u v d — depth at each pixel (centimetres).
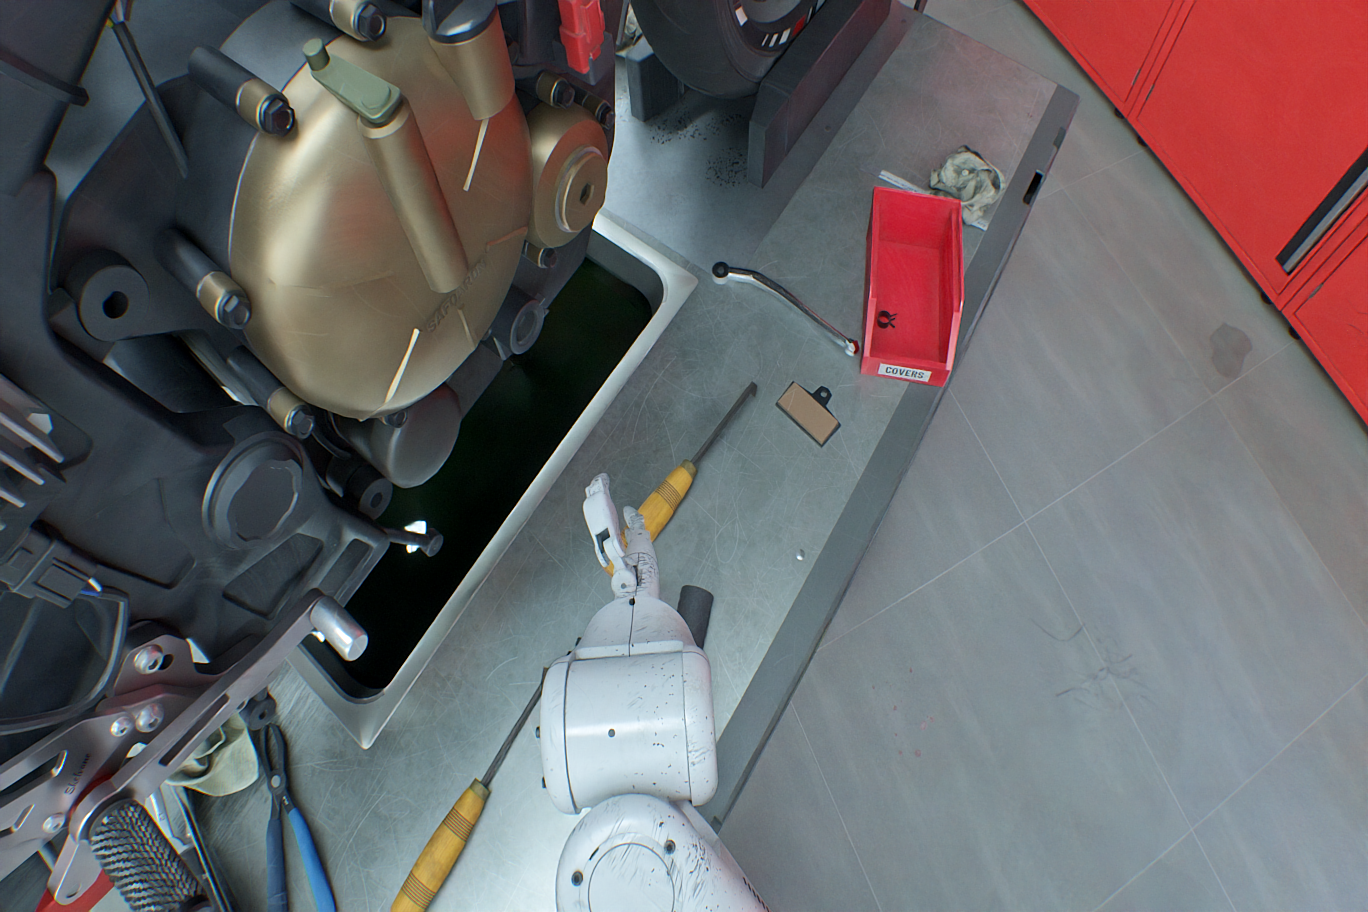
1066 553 147.6
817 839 128.0
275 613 41.2
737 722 70.0
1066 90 103.3
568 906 35.9
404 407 37.8
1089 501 151.9
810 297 88.7
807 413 81.7
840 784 131.6
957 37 107.5
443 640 73.3
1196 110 169.1
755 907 37.8
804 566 75.8
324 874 64.5
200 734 34.4
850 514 78.0
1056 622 142.1
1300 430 157.4
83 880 30.9
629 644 44.3
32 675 31.4
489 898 63.9
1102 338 167.9
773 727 70.1
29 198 21.5
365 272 29.9
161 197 28.7
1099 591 144.2
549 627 73.8
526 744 69.3
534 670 72.1
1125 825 126.5
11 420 21.4
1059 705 135.7
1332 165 142.1
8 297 22.1
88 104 27.0
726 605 74.4
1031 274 175.3
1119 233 180.4
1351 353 151.4
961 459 156.4
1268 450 155.6
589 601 74.8
